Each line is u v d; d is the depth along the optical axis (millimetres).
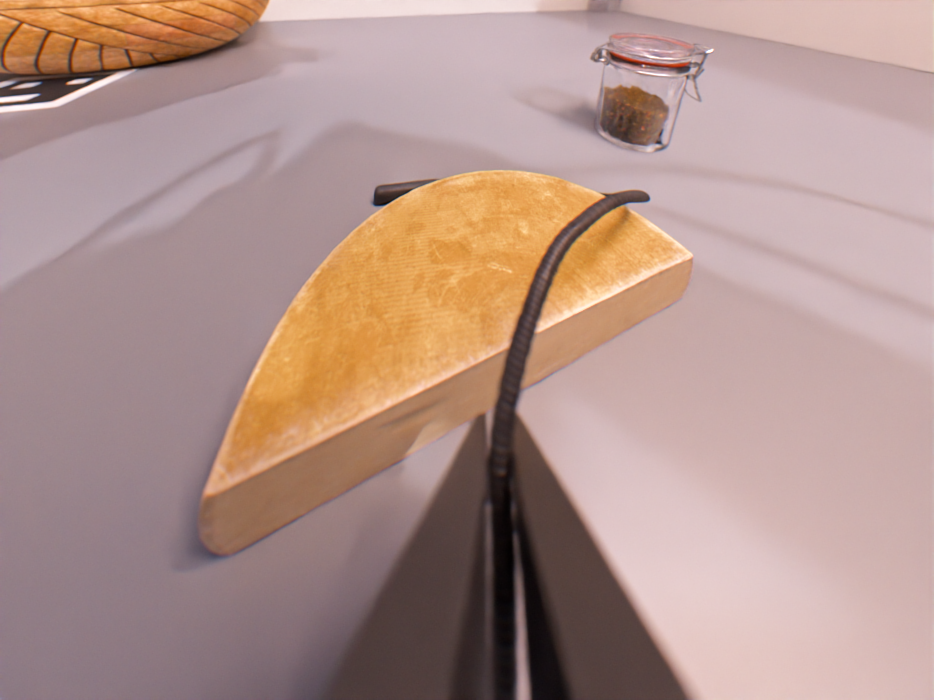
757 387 85
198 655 51
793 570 59
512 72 330
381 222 112
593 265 97
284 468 58
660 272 97
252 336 94
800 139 211
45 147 184
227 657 51
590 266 97
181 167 169
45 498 65
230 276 112
